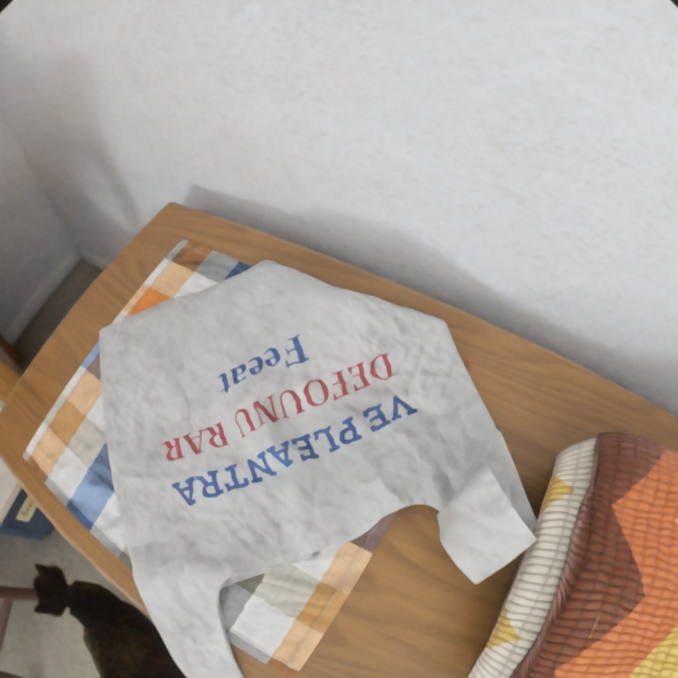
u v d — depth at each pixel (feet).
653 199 0.833
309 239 1.795
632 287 1.091
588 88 0.720
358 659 0.868
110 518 1.063
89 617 1.573
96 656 1.402
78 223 3.156
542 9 0.617
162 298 1.463
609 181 0.885
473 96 0.919
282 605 0.950
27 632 1.956
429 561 1.000
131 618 1.712
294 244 1.565
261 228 1.902
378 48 0.924
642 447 0.777
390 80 0.998
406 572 0.989
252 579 0.987
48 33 1.271
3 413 1.242
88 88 1.560
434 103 0.997
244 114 1.352
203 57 1.181
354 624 0.922
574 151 0.883
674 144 0.676
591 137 0.821
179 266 1.536
